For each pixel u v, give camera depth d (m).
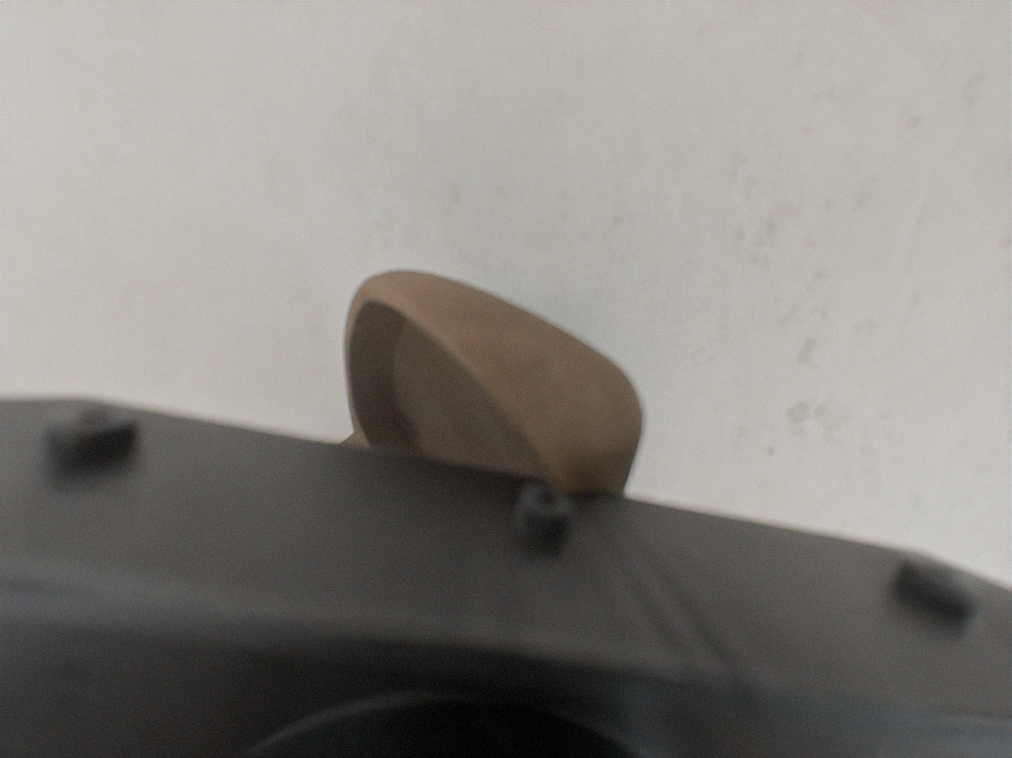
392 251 0.115
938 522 0.147
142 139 0.105
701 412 0.132
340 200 0.111
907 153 0.123
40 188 0.104
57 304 0.109
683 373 0.129
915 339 0.134
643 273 0.122
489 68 0.109
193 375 0.115
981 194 0.128
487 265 0.118
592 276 0.121
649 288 0.123
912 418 0.139
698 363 0.129
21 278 0.107
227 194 0.108
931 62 0.119
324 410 0.121
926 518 0.147
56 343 0.111
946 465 0.144
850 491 0.142
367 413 0.102
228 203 0.109
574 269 0.120
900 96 0.120
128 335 0.112
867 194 0.124
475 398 0.079
